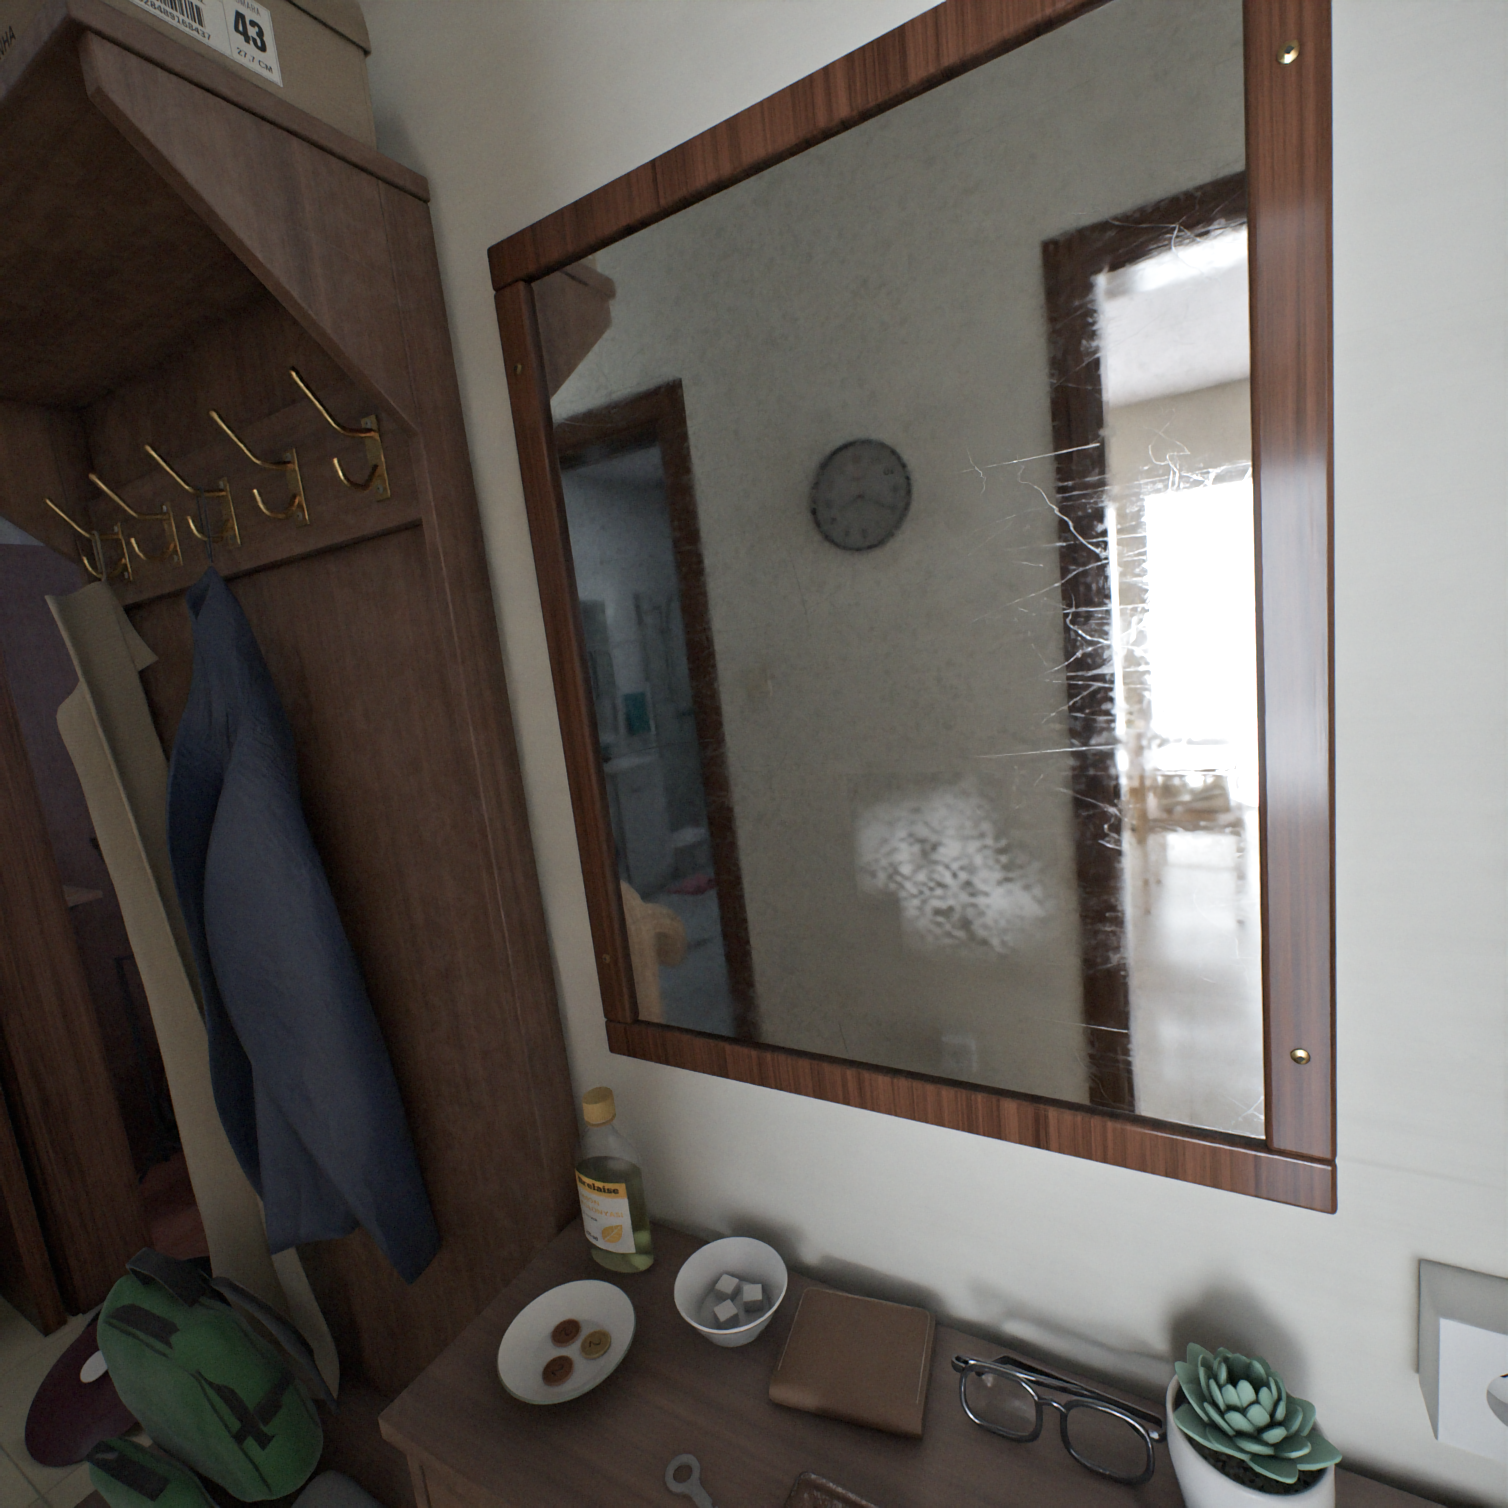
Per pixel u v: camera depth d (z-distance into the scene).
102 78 0.460
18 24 0.508
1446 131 0.359
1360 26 0.366
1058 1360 0.576
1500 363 0.364
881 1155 0.622
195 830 0.850
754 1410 0.554
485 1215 0.877
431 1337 0.991
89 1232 1.905
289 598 0.848
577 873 0.738
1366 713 0.413
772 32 0.503
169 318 0.796
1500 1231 0.425
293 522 0.789
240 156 0.526
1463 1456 0.455
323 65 0.581
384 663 0.785
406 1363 1.038
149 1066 2.486
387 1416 0.582
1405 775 0.410
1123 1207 0.530
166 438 0.914
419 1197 0.895
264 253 0.538
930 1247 0.615
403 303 0.633
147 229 0.647
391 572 0.753
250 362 0.805
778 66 0.505
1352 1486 0.465
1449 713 0.396
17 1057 1.798
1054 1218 0.557
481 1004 0.808
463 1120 0.864
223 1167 1.073
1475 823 0.399
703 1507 0.493
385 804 0.828
